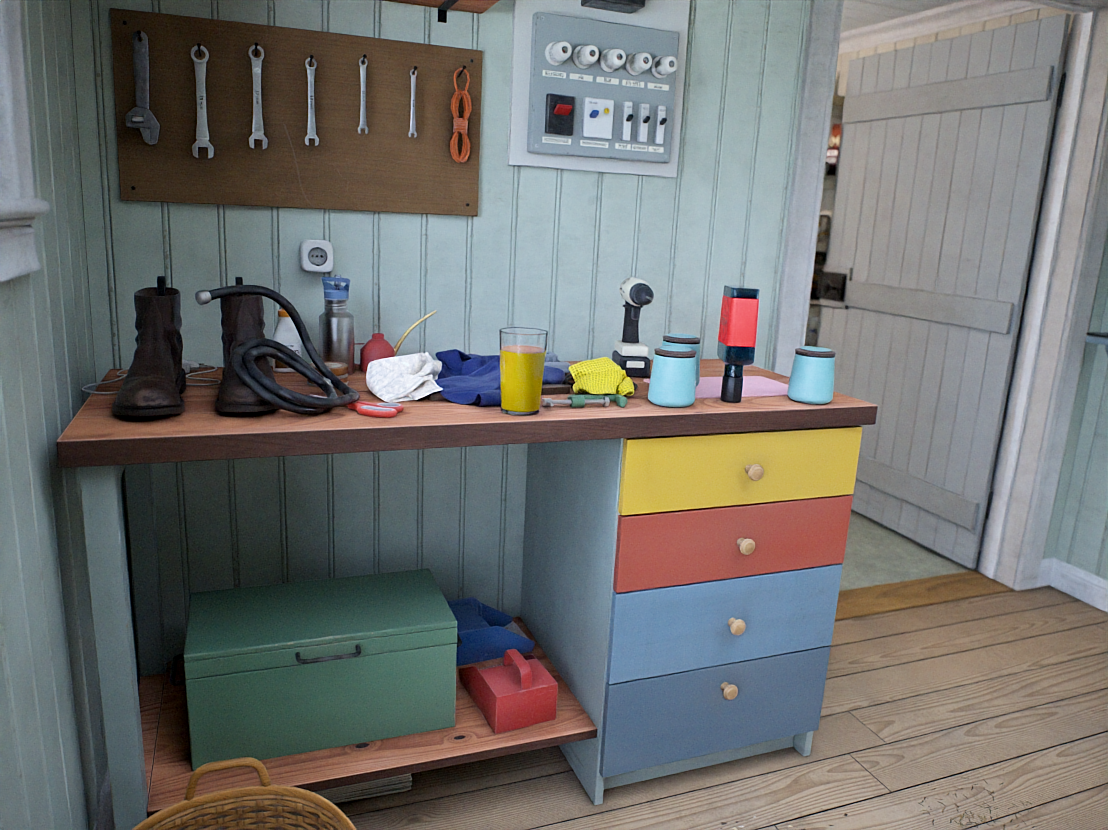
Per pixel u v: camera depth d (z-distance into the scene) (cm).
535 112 183.5
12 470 104.9
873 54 368.6
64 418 137.2
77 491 146.0
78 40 153.6
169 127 161.3
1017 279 280.0
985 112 289.1
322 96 170.1
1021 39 274.0
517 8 180.0
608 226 201.7
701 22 197.9
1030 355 278.2
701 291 215.4
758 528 167.9
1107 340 256.3
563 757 187.3
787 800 176.4
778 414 161.6
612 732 166.7
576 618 177.7
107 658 129.0
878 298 340.3
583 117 186.6
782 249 221.4
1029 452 281.4
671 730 172.3
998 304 285.8
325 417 137.4
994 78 283.0
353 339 172.6
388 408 141.1
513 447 206.4
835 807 174.9
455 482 203.0
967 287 299.8
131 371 135.8
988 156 288.8
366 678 157.1
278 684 150.9
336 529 194.8
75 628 138.6
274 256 175.7
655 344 214.2
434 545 204.9
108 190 161.7
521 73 183.7
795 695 183.1
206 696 146.5
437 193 183.3
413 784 175.7
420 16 174.7
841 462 171.8
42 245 126.0
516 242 194.5
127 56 155.8
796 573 174.5
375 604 166.1
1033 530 284.3
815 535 173.9
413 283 187.7
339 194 175.9
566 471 180.0
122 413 127.8
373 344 175.9
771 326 226.0
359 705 157.9
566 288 201.5
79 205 157.1
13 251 103.4
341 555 196.8
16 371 108.6
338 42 168.7
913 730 203.7
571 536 178.7
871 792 180.1
